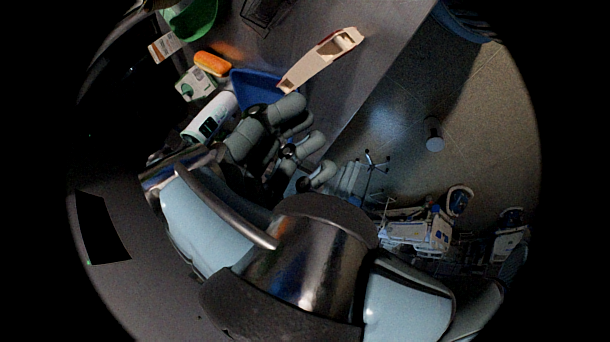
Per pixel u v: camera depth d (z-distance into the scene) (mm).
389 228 2016
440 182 1260
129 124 1807
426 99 669
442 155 956
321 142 97
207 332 362
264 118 64
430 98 638
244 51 217
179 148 3170
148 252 708
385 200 2640
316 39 157
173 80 1781
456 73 324
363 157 1786
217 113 356
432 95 606
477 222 1138
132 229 701
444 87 482
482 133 424
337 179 1612
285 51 199
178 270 909
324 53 102
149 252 724
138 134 2512
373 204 3123
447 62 320
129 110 1610
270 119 67
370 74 179
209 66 228
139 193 1444
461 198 980
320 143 97
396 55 122
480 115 357
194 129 314
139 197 1360
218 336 384
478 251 1191
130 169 1624
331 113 312
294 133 91
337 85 234
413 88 673
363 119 1234
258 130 62
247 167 72
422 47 368
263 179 3377
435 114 709
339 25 119
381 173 1886
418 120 872
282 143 93
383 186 2183
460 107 482
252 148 62
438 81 484
